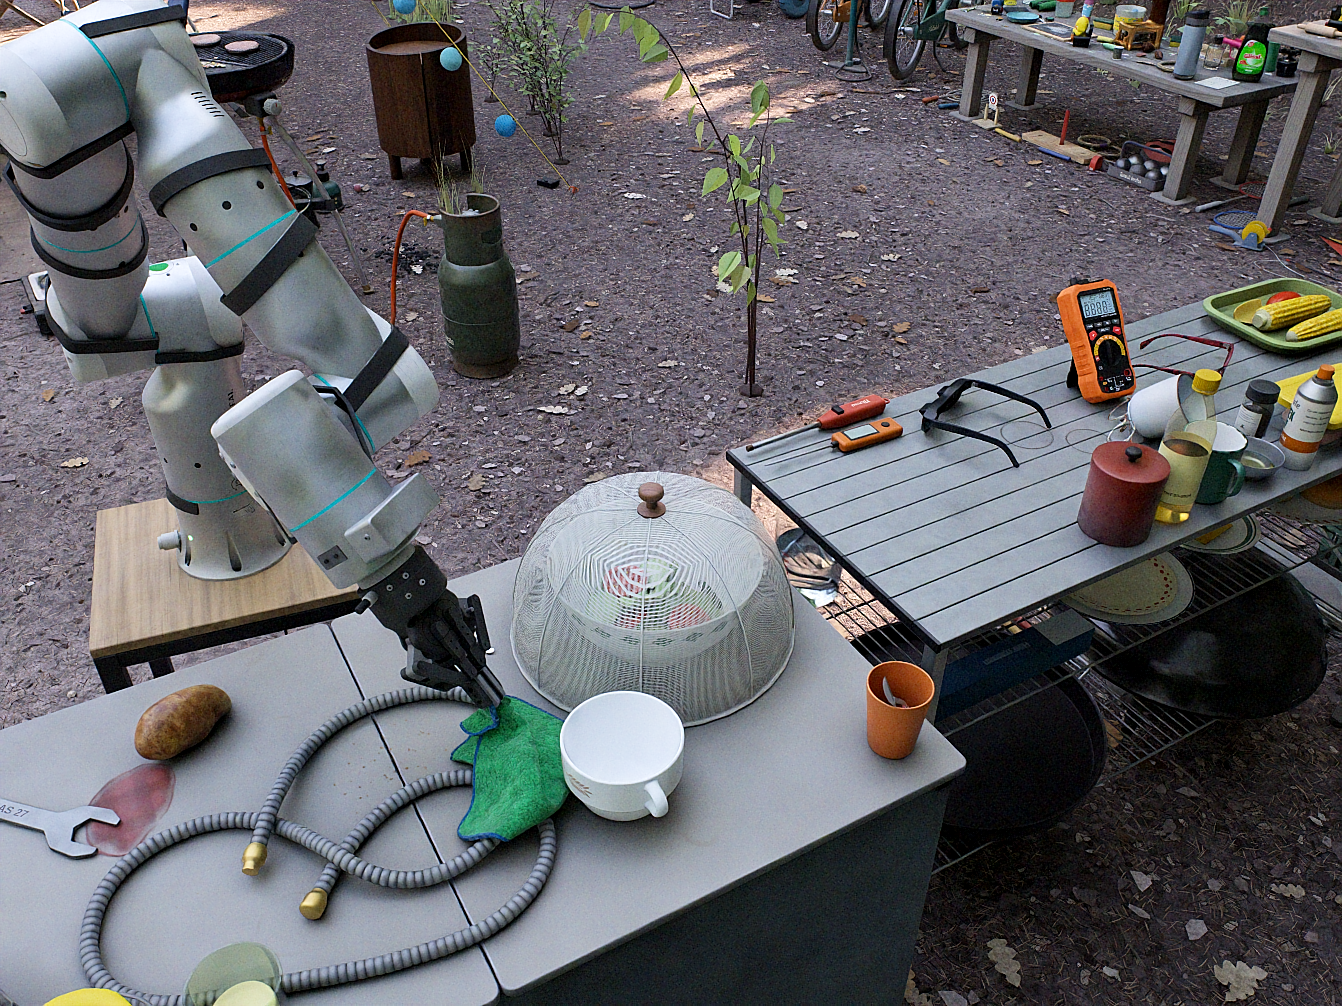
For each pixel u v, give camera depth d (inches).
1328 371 61.56
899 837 47.32
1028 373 73.78
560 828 43.40
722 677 47.08
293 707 48.51
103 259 46.68
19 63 37.92
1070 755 76.06
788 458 64.90
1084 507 59.43
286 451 39.43
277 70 131.74
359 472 40.80
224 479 57.96
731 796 44.66
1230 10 232.64
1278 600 81.54
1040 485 63.40
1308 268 161.99
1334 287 156.91
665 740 44.66
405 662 50.76
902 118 217.94
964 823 71.51
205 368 54.59
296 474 39.63
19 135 38.73
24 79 37.83
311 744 45.99
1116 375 69.60
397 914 40.34
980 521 60.67
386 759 46.17
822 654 51.21
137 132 41.48
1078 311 69.21
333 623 52.86
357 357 43.92
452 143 184.27
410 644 42.17
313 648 51.49
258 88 130.68
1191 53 172.35
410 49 183.13
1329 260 164.55
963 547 58.85
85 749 46.55
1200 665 78.73
